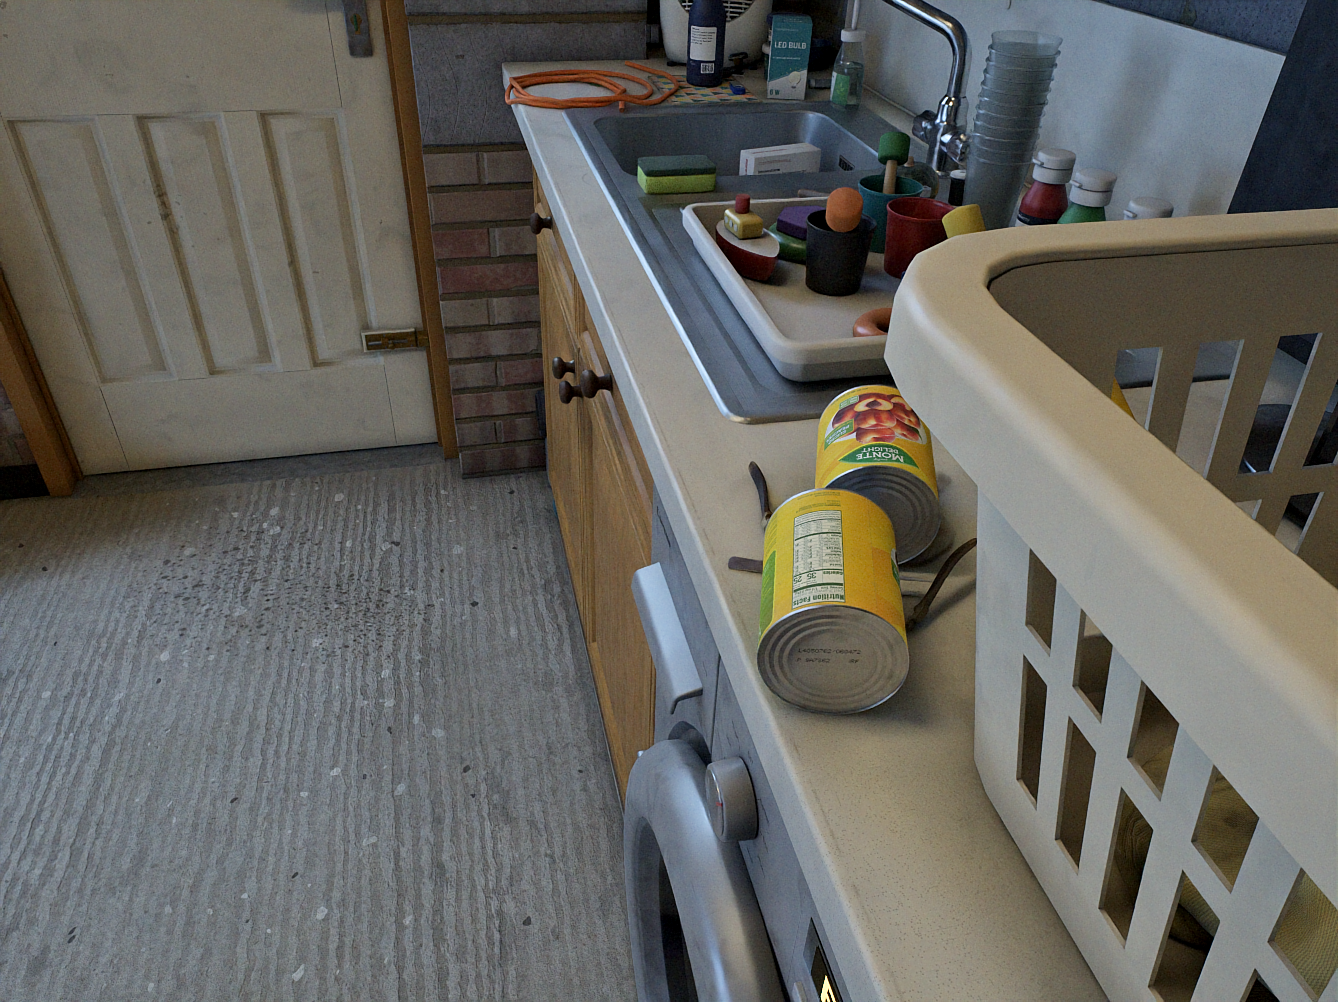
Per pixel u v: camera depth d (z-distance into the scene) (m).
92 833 1.472
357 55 1.838
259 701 1.695
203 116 1.854
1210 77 0.933
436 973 1.309
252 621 1.858
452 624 1.866
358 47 1.830
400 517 2.140
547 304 1.642
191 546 2.039
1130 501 0.245
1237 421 0.448
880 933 0.407
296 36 1.803
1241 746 0.210
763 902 0.601
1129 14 1.031
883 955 0.399
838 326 0.883
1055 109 1.170
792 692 0.501
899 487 0.568
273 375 2.182
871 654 0.477
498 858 1.454
